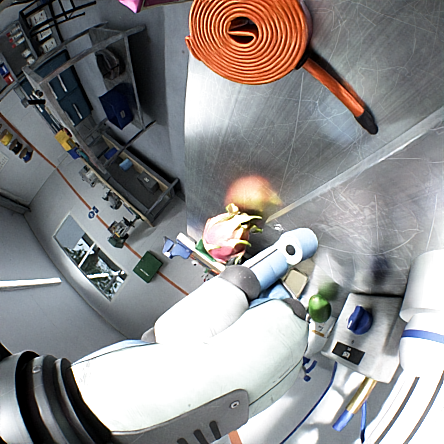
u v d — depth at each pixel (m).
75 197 2.910
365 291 0.183
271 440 0.264
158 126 1.855
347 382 0.282
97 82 1.642
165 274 3.024
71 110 2.073
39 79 0.420
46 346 0.995
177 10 0.544
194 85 0.114
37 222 2.540
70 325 1.658
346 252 0.151
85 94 2.142
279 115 0.100
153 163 3.059
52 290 1.891
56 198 2.782
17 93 1.022
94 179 3.093
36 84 0.446
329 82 0.055
